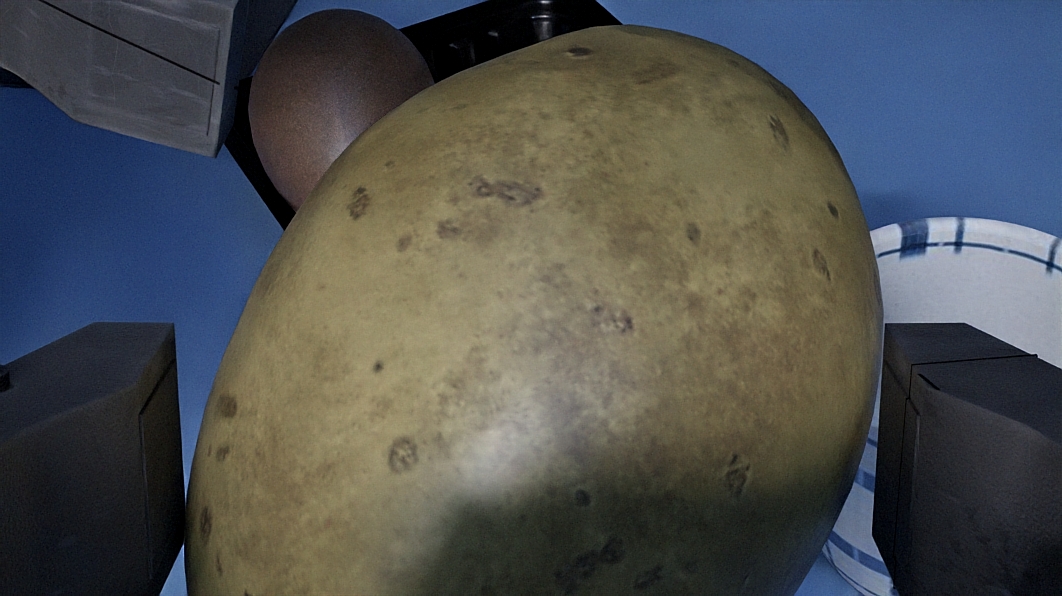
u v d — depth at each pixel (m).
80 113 0.230
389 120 0.183
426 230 0.165
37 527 0.155
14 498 0.151
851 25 0.672
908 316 0.469
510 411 0.156
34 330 0.555
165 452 0.176
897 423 0.174
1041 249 0.444
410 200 0.168
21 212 0.605
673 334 0.159
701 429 0.160
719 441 0.160
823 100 0.633
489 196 0.165
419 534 0.156
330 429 0.162
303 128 0.496
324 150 0.494
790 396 0.165
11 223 0.601
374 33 0.511
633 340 0.158
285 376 0.169
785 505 0.169
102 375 0.165
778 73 0.648
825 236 0.176
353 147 0.183
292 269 0.176
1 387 0.161
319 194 0.182
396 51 0.510
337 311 0.167
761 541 0.167
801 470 0.169
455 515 0.156
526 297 0.159
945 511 0.163
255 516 0.166
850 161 0.603
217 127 0.228
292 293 0.173
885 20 0.673
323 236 0.174
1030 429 0.152
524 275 0.160
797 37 0.667
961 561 0.162
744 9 0.685
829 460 0.174
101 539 0.162
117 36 0.220
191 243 0.586
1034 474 0.152
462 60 0.597
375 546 0.157
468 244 0.163
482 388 0.157
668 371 0.158
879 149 0.607
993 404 0.158
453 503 0.156
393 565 0.157
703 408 0.160
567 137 0.169
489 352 0.158
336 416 0.162
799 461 0.168
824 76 0.645
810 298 0.170
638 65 0.182
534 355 0.157
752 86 0.185
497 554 0.156
